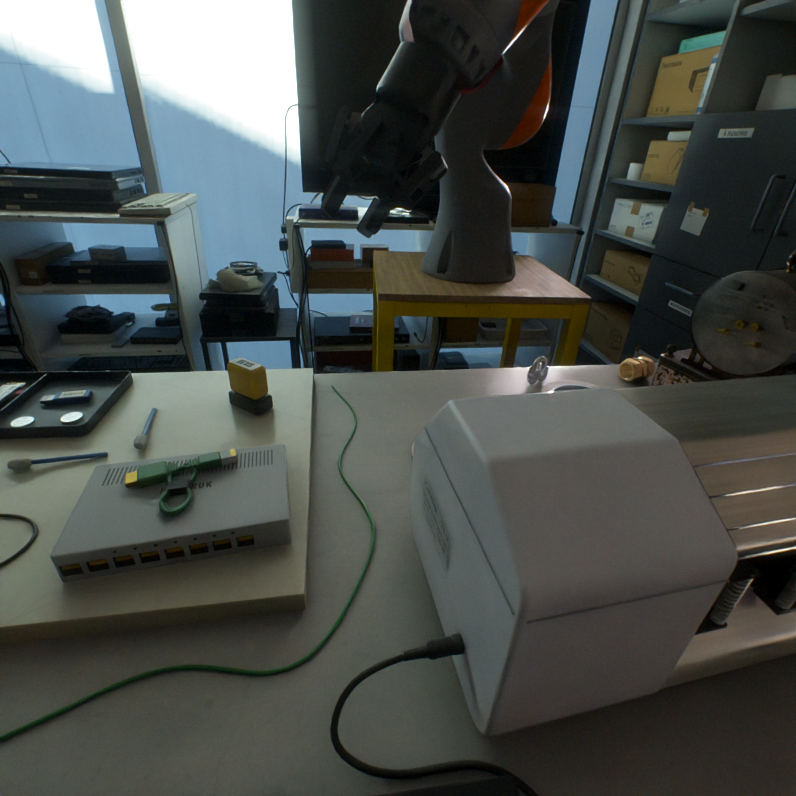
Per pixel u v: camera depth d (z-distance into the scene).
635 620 0.209
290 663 0.288
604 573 0.190
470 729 0.261
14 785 0.229
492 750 0.252
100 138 1.595
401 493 0.433
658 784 0.242
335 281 1.535
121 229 1.747
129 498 0.348
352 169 0.482
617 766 0.248
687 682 0.290
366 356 2.001
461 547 0.252
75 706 0.260
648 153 1.703
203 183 1.758
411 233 1.983
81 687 0.270
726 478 0.230
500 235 1.021
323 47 1.348
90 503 0.341
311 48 1.342
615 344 1.915
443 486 0.278
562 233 1.572
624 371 0.676
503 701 0.218
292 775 0.238
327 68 1.375
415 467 0.348
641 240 1.744
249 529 0.331
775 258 1.155
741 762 0.253
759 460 0.240
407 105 0.426
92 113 1.557
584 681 0.229
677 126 1.719
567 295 0.985
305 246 1.809
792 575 0.258
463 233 1.008
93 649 0.290
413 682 0.282
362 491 0.432
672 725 0.268
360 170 0.479
